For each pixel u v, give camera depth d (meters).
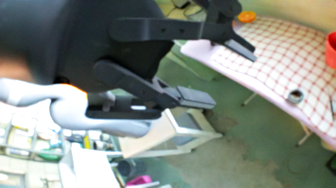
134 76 0.075
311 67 0.276
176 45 0.897
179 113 1.533
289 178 0.638
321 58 0.258
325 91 0.232
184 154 1.271
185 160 1.233
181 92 0.114
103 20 0.054
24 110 2.399
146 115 0.107
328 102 0.218
